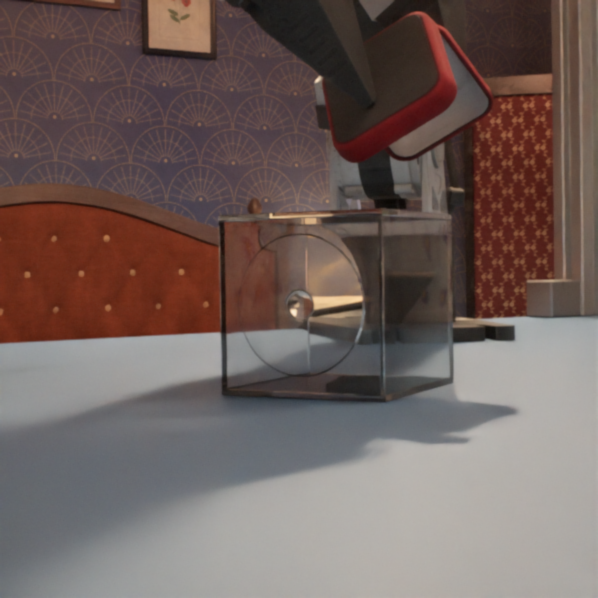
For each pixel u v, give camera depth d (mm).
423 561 207
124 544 224
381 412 418
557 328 922
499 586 191
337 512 250
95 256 3734
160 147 3957
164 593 190
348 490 274
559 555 210
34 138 3731
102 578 200
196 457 326
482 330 784
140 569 205
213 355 702
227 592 190
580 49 1109
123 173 3889
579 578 195
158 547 221
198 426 389
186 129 4006
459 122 529
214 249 3963
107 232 3759
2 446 352
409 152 538
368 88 459
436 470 298
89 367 632
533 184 4523
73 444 354
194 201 4025
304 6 443
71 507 260
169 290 3869
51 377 577
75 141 3801
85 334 3720
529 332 876
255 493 272
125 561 211
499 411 414
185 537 229
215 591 191
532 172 4522
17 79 3700
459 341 781
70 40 3788
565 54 1132
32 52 3724
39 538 231
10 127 3690
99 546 223
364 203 4389
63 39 3776
